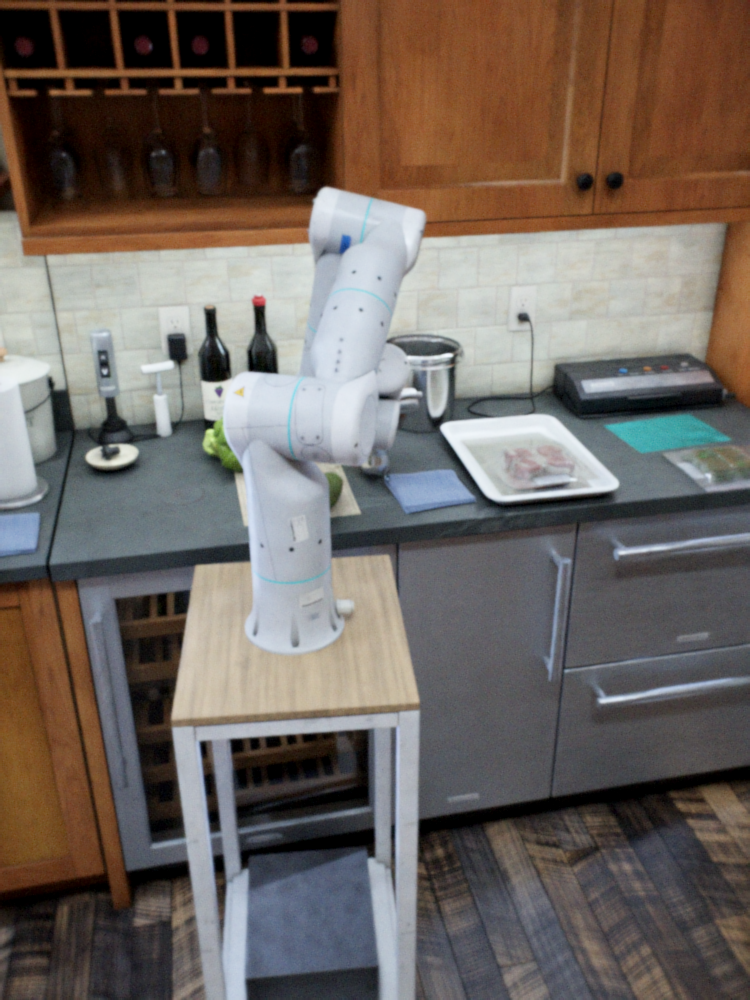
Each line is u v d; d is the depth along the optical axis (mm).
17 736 1851
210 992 1569
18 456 1844
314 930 1759
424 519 1811
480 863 2208
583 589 1985
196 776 1361
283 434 1294
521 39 1754
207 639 1480
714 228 2349
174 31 1649
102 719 1867
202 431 2210
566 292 2339
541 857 2224
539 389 2442
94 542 1735
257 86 1824
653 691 2089
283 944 1733
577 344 2408
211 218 1819
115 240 1756
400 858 1476
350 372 1319
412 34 1710
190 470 2015
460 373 2373
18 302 2075
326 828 2128
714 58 1848
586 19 1763
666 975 1954
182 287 2131
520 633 2001
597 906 2102
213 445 2042
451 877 2172
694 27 1813
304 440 1289
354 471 2008
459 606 1934
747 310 2304
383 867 2013
